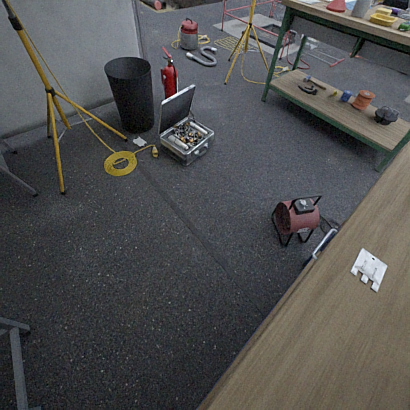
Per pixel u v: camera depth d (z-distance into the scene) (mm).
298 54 2526
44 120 1914
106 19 1798
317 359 376
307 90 2303
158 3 6112
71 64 1812
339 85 2954
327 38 1869
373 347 394
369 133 1952
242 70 3027
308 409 339
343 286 453
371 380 366
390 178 654
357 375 368
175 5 6358
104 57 1949
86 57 1855
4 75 1591
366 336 403
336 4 1701
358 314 423
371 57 1713
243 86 2759
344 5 1705
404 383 368
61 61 1757
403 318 426
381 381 366
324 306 427
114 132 1883
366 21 1610
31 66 1654
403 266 490
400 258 501
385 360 384
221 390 345
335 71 3211
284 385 353
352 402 348
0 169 1333
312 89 2353
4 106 1688
